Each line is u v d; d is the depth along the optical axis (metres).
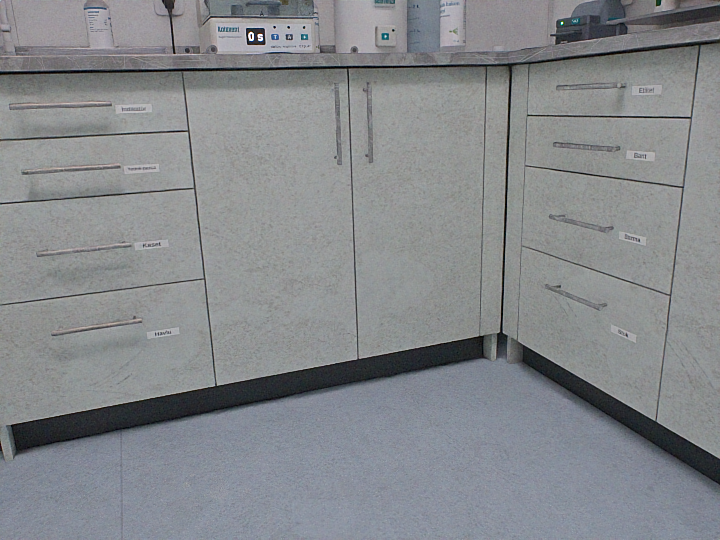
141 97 1.309
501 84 1.612
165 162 1.359
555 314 1.567
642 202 1.253
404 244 1.627
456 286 1.720
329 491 1.266
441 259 1.680
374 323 1.654
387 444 1.431
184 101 1.342
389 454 1.391
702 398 1.177
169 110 1.335
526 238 1.642
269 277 1.514
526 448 1.395
